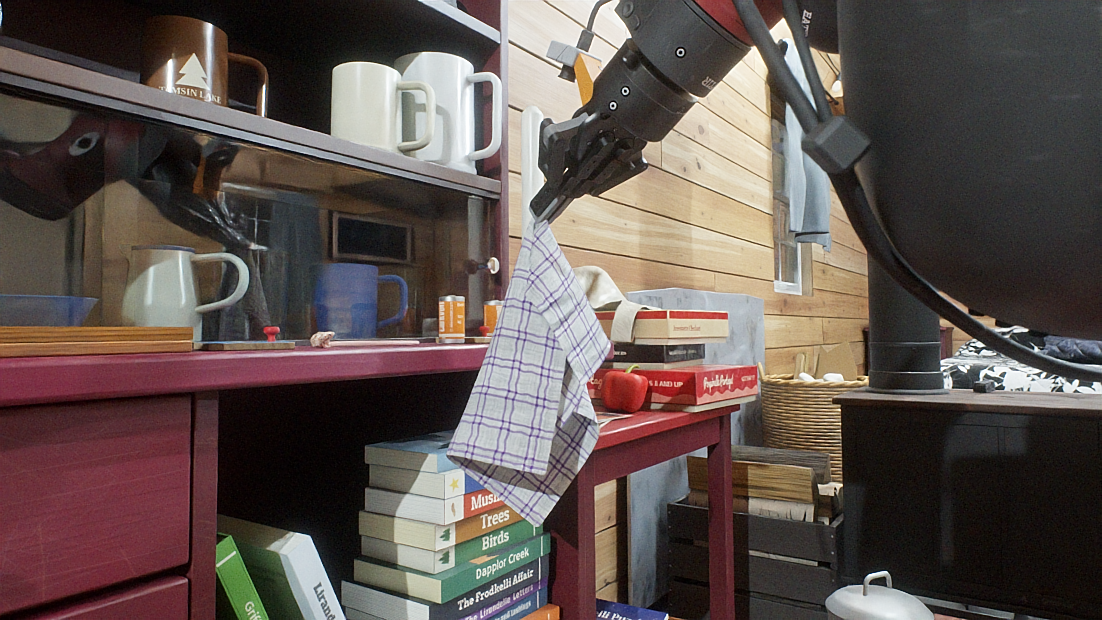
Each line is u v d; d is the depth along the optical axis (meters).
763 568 1.748
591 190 0.644
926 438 1.502
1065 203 0.147
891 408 1.542
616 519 1.815
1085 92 0.137
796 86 0.197
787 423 2.326
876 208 0.197
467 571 0.751
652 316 1.332
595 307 1.464
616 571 1.807
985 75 0.148
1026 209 0.153
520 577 0.833
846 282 4.086
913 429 1.517
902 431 1.528
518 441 0.611
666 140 2.137
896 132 0.172
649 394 1.287
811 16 0.401
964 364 2.871
